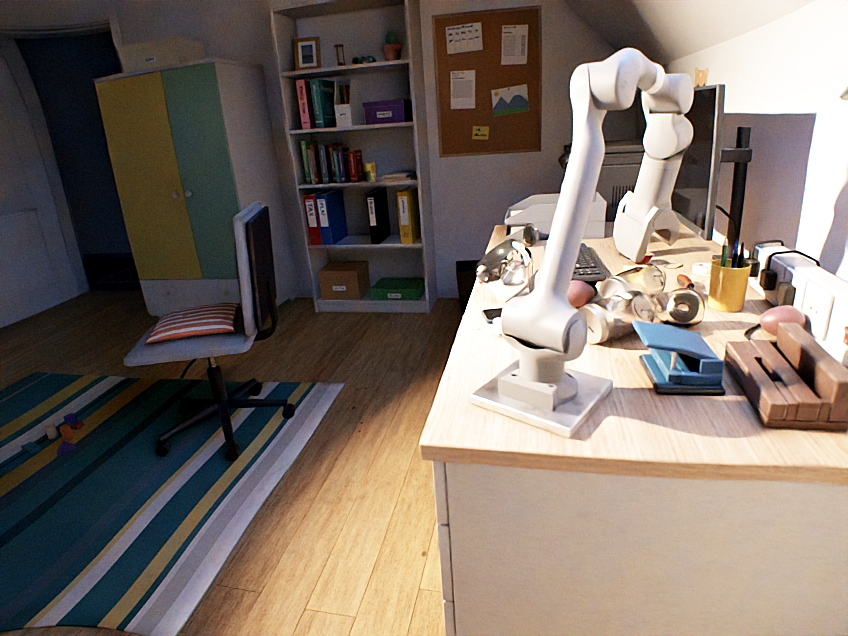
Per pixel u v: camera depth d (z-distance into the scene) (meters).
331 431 2.014
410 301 3.194
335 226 3.200
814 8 1.018
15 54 3.602
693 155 1.147
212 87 2.693
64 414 2.260
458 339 0.981
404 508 1.584
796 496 0.607
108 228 5.370
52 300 3.897
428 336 2.850
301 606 1.271
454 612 0.803
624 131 2.893
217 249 3.048
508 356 0.895
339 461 1.829
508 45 2.841
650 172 0.893
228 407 2.047
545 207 1.692
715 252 1.445
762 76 1.220
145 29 3.221
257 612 1.257
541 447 0.644
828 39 0.964
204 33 3.160
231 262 3.061
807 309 0.872
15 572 1.412
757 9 1.174
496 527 0.717
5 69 3.507
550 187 3.085
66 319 3.604
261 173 3.155
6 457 1.954
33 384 2.579
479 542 0.734
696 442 0.631
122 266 5.094
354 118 2.928
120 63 3.325
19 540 1.522
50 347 3.094
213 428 2.086
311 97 2.947
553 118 2.944
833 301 0.800
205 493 1.703
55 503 1.672
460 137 3.074
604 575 0.711
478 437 0.672
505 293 1.144
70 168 5.201
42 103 4.969
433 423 0.710
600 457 0.620
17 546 1.501
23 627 1.257
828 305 0.804
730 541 0.650
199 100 2.734
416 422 2.030
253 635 1.192
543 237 1.728
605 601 0.729
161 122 2.824
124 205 3.069
